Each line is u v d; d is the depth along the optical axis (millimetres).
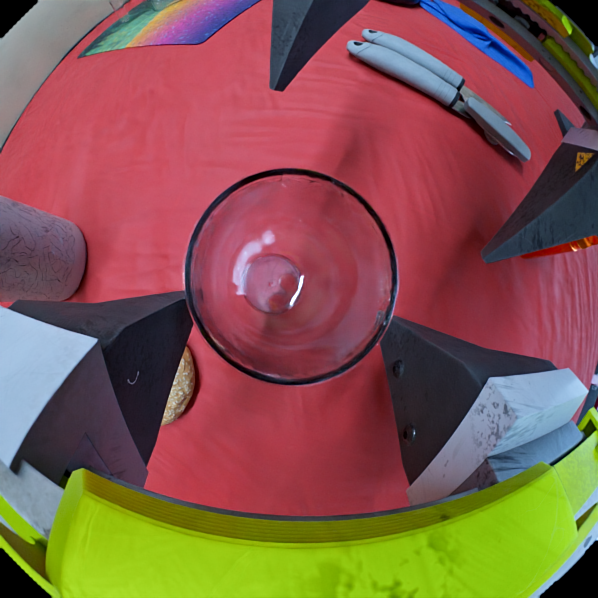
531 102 196
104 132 189
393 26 195
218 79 191
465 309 189
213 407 186
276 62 68
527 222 58
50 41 115
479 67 196
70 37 161
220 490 184
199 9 191
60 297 167
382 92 192
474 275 189
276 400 186
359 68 193
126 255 187
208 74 191
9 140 188
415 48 168
